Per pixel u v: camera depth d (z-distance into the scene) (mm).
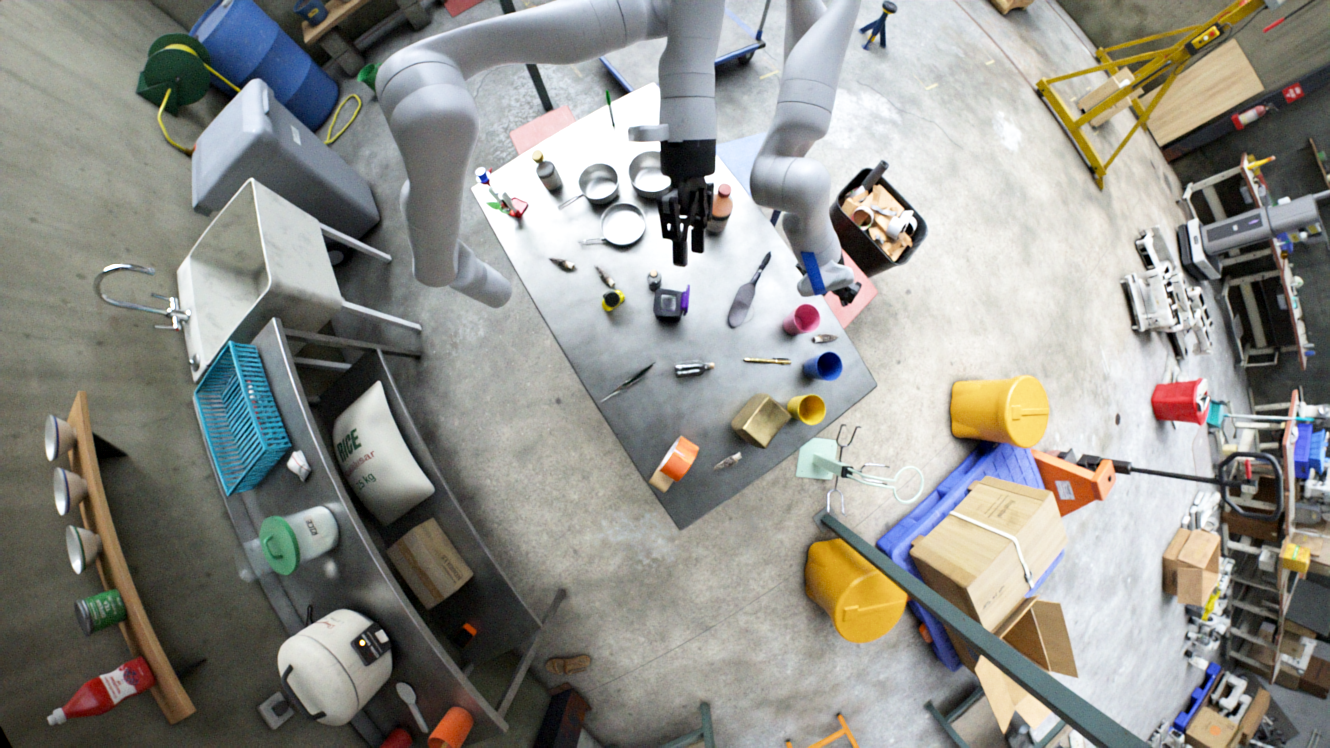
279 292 804
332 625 614
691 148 378
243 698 435
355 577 741
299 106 1480
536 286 905
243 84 1109
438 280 603
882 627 1164
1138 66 1727
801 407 891
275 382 777
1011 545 1019
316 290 964
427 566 1090
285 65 1248
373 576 744
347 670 549
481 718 717
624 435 880
